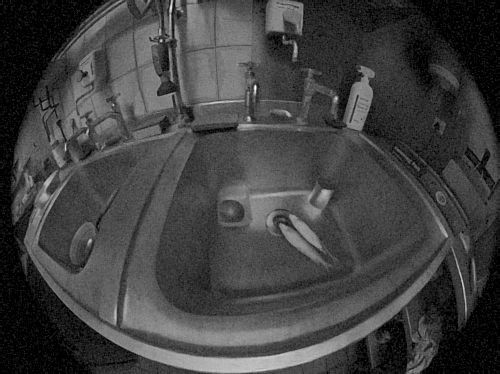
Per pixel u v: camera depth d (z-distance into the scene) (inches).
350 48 11.48
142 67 10.82
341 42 11.01
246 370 2.51
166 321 3.79
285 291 14.10
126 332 2.55
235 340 3.68
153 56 6.80
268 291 14.15
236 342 3.62
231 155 18.62
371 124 21.83
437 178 9.32
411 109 17.57
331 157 20.40
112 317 2.71
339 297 4.85
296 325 4.13
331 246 17.96
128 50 7.73
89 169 14.35
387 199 11.96
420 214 7.82
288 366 2.61
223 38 10.97
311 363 16.93
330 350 2.86
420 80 11.14
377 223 13.44
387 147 19.61
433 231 6.28
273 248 18.01
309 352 2.96
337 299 4.79
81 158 12.64
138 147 14.96
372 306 4.07
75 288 2.68
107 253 5.28
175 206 9.23
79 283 3.11
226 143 17.24
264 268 16.13
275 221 21.88
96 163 14.21
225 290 14.05
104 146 15.42
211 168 18.84
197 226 13.47
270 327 4.15
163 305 4.33
